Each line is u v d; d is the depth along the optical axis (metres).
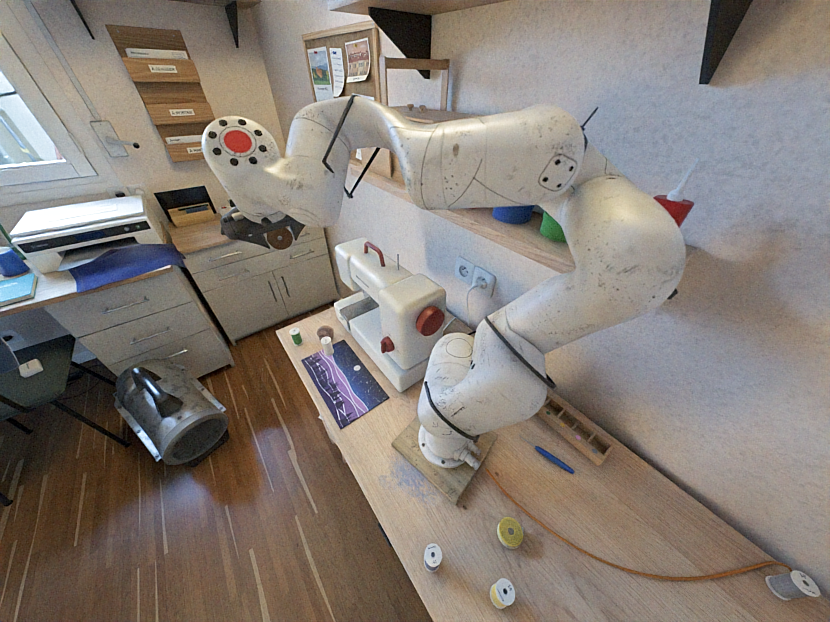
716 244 0.434
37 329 1.569
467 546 0.517
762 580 0.488
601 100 0.476
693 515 0.557
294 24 1.169
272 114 1.727
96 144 1.369
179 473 1.277
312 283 1.976
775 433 0.465
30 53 1.155
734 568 0.499
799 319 0.398
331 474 1.276
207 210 1.661
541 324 0.345
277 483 1.248
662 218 0.237
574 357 0.712
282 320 2.051
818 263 0.367
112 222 1.250
